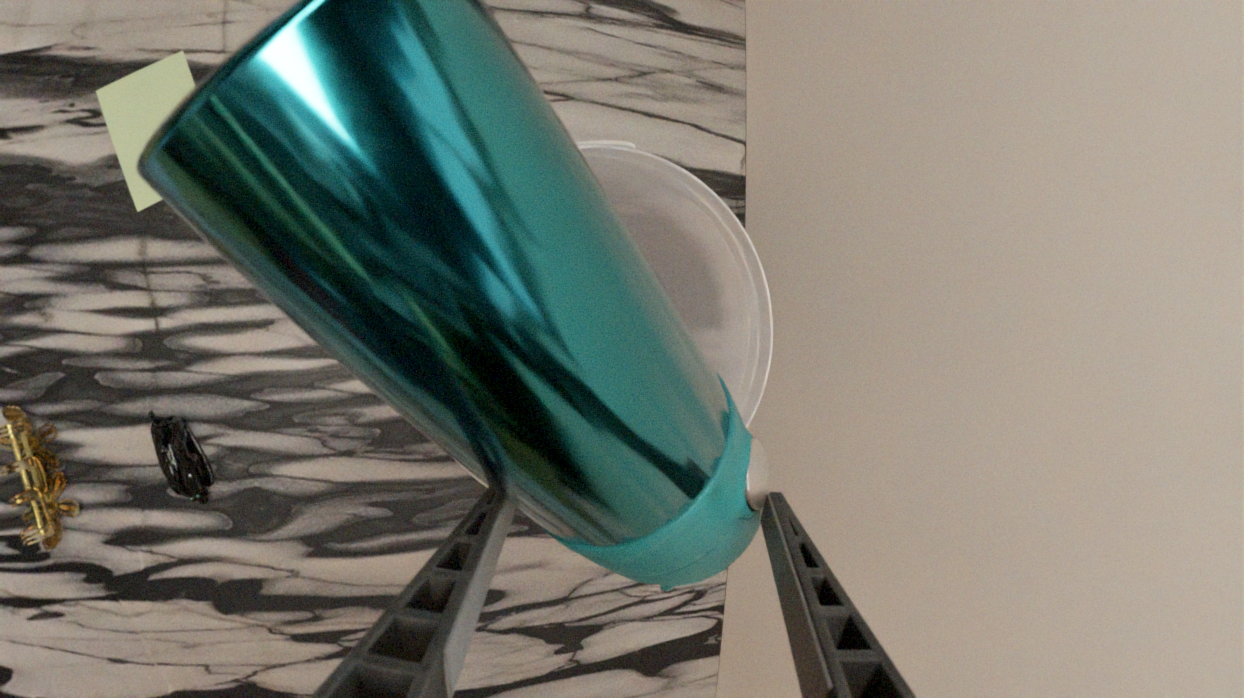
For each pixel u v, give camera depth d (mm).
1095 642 215
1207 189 180
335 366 404
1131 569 205
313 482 398
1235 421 170
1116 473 218
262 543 383
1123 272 219
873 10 369
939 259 325
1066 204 246
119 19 329
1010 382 277
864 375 383
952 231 315
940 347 323
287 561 390
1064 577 236
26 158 309
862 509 376
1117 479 217
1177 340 195
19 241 310
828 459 412
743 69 530
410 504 425
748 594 495
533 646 462
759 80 509
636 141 490
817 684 111
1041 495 254
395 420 421
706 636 524
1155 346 204
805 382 442
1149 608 194
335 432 405
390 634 110
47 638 314
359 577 410
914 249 343
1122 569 209
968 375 303
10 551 306
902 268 353
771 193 491
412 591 120
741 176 529
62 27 312
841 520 394
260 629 381
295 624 391
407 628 113
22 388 313
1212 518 175
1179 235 193
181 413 362
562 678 472
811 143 440
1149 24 195
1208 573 173
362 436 412
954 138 311
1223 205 174
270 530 386
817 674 112
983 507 287
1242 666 152
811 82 438
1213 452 177
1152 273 206
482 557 136
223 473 373
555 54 461
